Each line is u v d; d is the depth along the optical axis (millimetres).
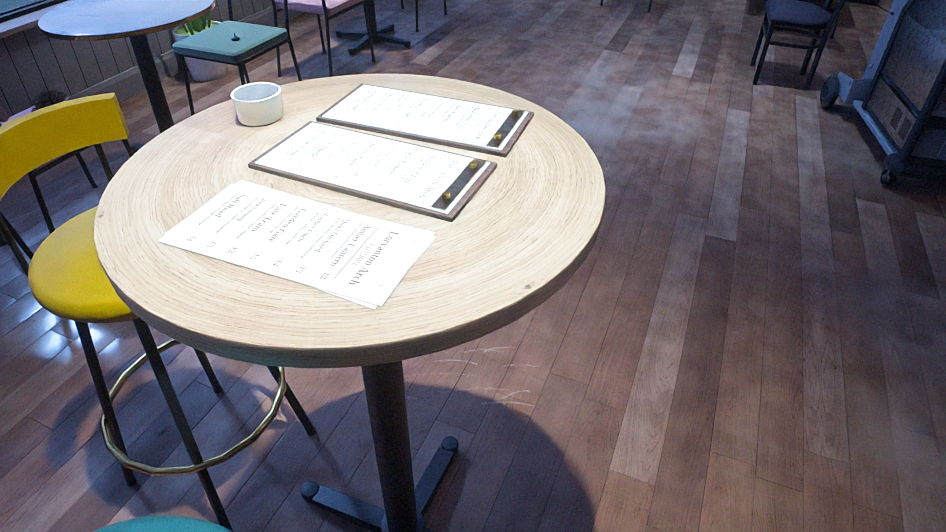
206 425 1703
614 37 4331
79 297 1018
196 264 626
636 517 1492
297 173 756
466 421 1722
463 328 564
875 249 2362
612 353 1928
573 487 1558
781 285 2188
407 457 1190
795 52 4153
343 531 1462
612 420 1724
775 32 4494
